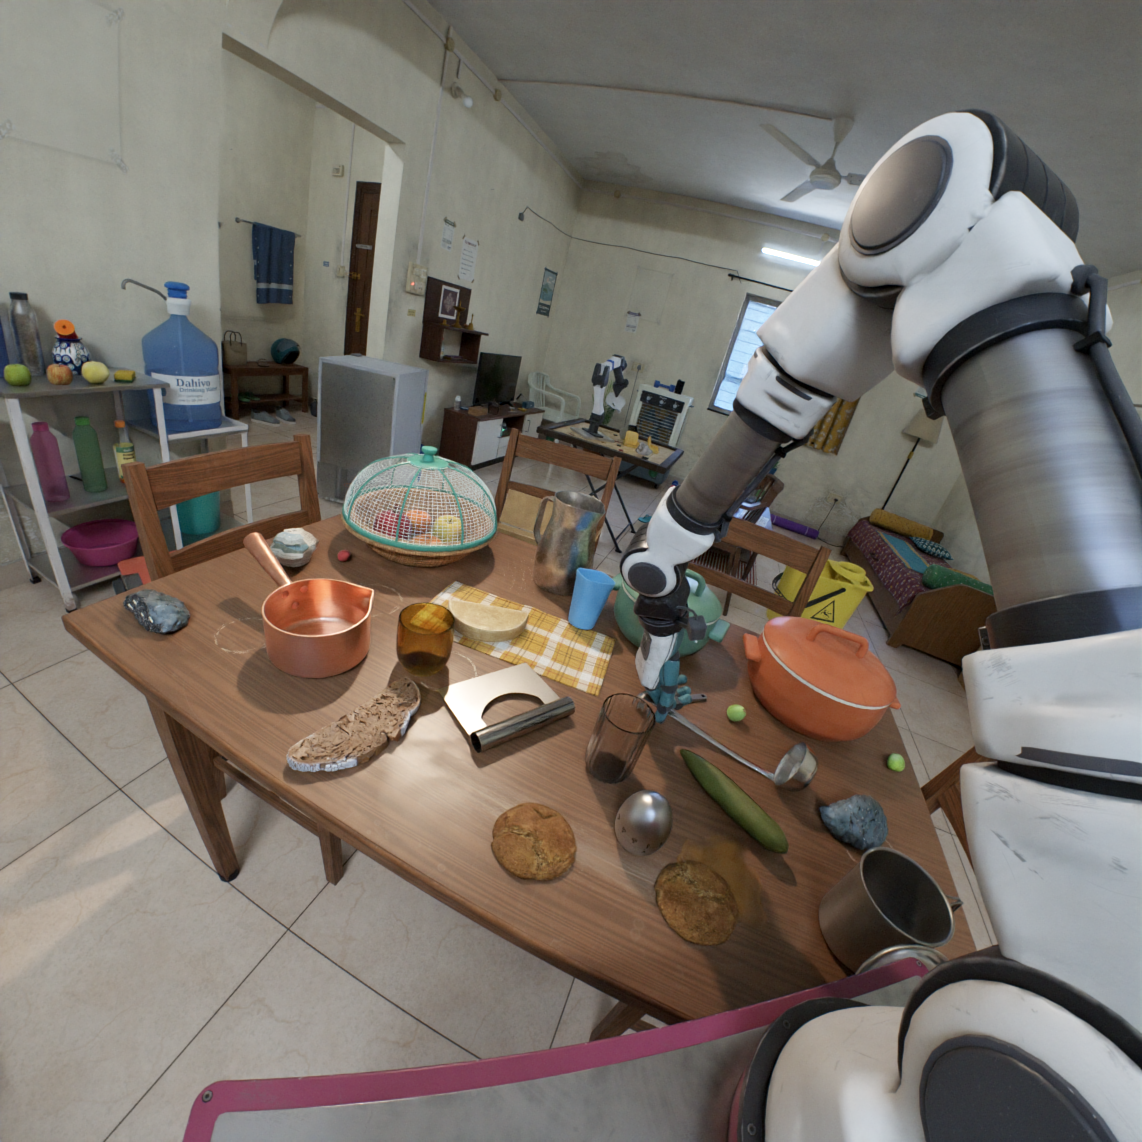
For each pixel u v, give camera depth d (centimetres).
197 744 73.0
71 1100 55.5
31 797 92.8
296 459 99.6
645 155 341.6
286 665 56.4
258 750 47.3
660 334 464.5
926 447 411.9
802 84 201.6
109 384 134.9
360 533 80.9
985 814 15.6
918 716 218.2
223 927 84.7
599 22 195.6
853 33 158.0
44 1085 55.7
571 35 210.7
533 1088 22.1
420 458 88.2
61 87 107.6
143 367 165.6
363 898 98.0
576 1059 23.8
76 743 107.7
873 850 43.2
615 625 88.0
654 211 422.3
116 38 112.9
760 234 398.4
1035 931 13.1
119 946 75.8
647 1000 35.5
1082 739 12.9
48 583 154.1
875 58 167.5
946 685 254.3
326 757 47.7
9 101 98.9
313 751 47.8
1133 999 10.2
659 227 426.4
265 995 77.1
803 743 60.7
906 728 206.7
